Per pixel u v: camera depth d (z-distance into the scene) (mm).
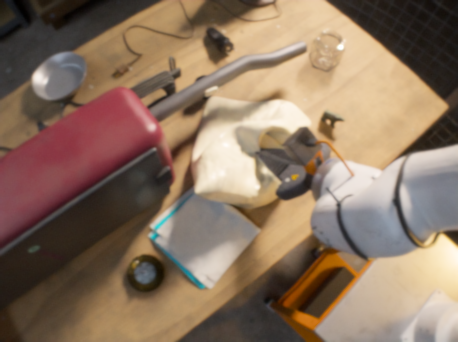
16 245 387
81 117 445
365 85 726
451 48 1736
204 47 771
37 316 555
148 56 764
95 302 566
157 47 774
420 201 262
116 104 456
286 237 605
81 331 547
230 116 691
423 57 1704
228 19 804
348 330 510
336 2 1858
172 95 585
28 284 505
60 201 405
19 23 1782
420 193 260
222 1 830
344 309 523
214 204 609
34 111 717
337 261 1107
